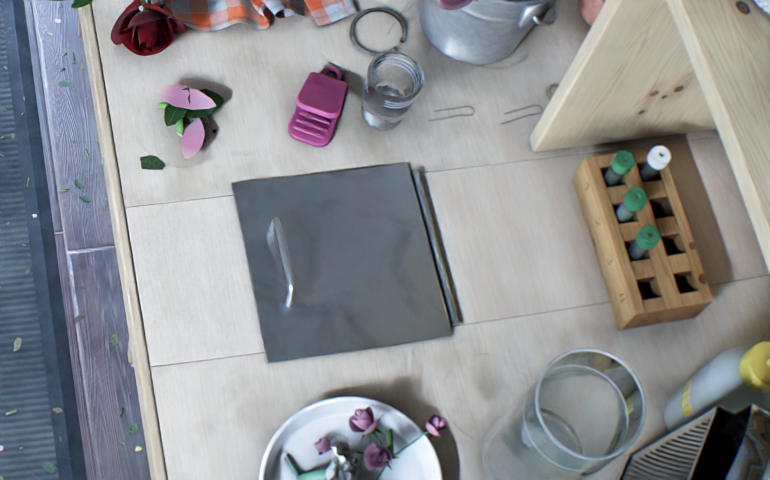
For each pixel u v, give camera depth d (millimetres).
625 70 1219
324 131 1360
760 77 964
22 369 2181
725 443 1065
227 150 1357
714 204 1321
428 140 1361
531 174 1340
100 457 2111
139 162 1351
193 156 1354
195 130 1352
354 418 1168
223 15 1430
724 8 996
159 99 1387
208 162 1350
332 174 1338
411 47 1418
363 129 1368
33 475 2092
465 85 1394
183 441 1208
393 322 1259
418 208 1318
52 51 2490
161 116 1377
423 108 1380
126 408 2151
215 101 1370
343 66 1406
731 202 1321
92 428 2136
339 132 1366
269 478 1182
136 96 1389
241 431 1212
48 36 2507
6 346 2201
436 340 1253
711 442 1078
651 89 1260
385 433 1203
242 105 1383
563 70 1403
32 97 2439
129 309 1274
